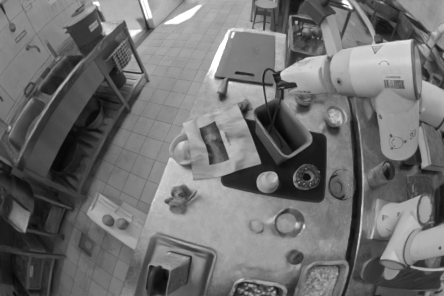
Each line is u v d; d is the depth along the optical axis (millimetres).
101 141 1547
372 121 710
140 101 2022
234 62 980
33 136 814
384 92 175
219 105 834
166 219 558
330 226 485
